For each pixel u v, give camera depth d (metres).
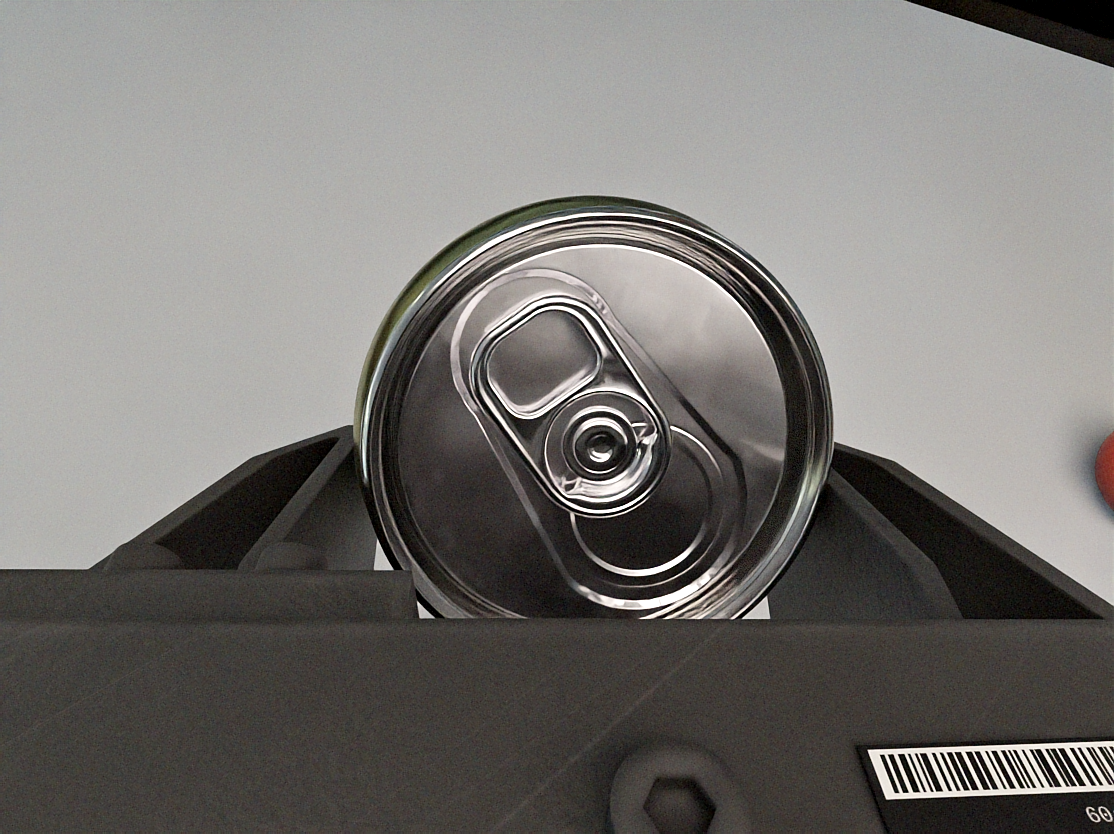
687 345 0.080
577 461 0.080
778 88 0.621
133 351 0.444
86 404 0.424
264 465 0.086
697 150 0.574
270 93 0.571
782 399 0.082
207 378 0.439
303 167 0.533
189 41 0.595
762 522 0.085
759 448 0.083
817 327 0.494
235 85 0.572
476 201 0.529
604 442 0.080
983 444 0.456
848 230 0.542
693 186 0.553
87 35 0.589
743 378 0.081
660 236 0.076
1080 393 0.482
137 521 0.392
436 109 0.576
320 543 0.078
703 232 0.073
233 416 0.427
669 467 0.083
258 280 0.478
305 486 0.079
